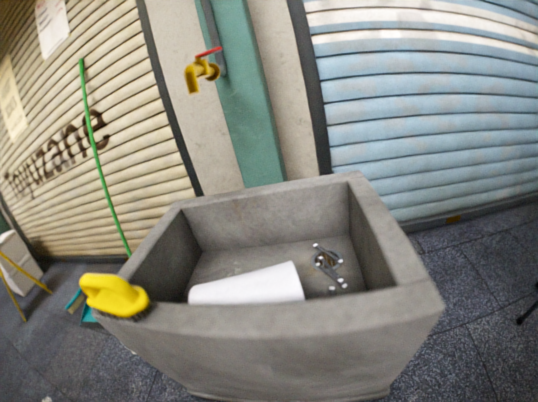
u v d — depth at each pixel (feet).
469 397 1.040
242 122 2.050
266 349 0.867
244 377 1.169
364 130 2.630
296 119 2.484
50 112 2.685
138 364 2.175
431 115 2.427
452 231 2.986
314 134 2.636
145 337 1.003
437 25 1.750
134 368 2.116
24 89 2.365
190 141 2.717
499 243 2.361
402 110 2.424
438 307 0.674
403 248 1.007
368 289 1.447
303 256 2.020
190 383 1.525
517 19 1.244
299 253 2.069
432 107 2.328
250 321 0.870
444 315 1.918
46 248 4.987
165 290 1.649
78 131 2.879
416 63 2.079
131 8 1.911
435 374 1.414
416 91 2.274
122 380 1.938
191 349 0.979
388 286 0.979
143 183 3.314
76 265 4.717
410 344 0.824
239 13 1.510
